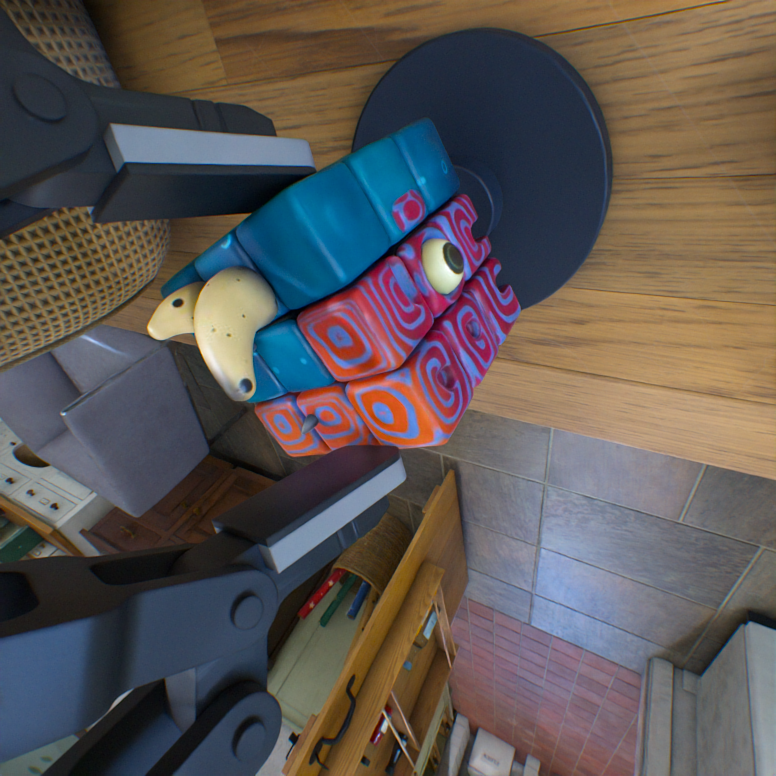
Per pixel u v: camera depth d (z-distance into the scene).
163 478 1.961
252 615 0.069
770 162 0.135
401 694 1.739
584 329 0.196
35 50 0.060
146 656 0.060
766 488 1.212
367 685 1.394
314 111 0.193
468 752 4.212
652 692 1.879
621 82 0.139
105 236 0.218
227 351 0.079
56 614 0.052
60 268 0.206
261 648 0.077
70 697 0.050
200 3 0.189
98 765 0.072
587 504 1.583
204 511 2.411
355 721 1.326
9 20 0.059
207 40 0.197
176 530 2.342
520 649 2.608
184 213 0.087
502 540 1.985
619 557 1.676
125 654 0.058
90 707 0.052
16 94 0.053
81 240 0.209
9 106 0.054
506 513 1.846
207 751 0.065
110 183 0.068
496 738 3.939
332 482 0.091
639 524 1.521
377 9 0.159
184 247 0.295
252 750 0.068
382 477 0.094
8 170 0.053
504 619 2.460
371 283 0.086
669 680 1.895
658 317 0.177
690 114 0.137
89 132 0.059
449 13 0.150
